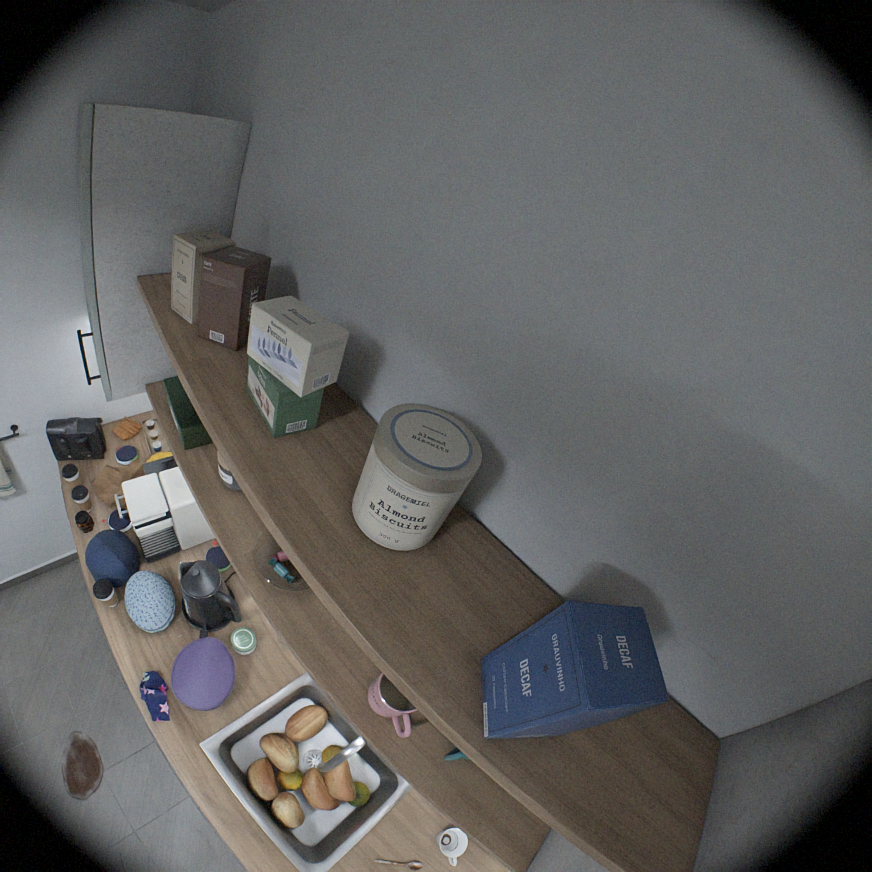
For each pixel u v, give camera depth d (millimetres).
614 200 276
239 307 515
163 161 514
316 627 578
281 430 461
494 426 440
